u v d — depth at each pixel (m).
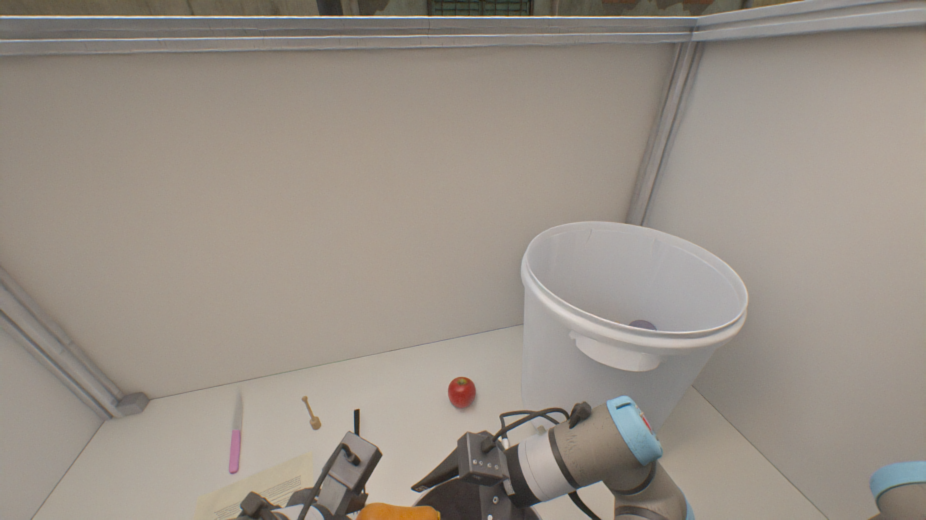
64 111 0.495
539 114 0.680
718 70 0.633
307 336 0.830
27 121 0.490
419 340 0.937
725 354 0.708
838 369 0.523
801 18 0.480
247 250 0.676
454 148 0.672
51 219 0.563
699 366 0.483
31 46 0.425
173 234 0.624
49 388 0.661
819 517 0.570
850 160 0.473
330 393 0.813
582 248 0.736
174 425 0.750
